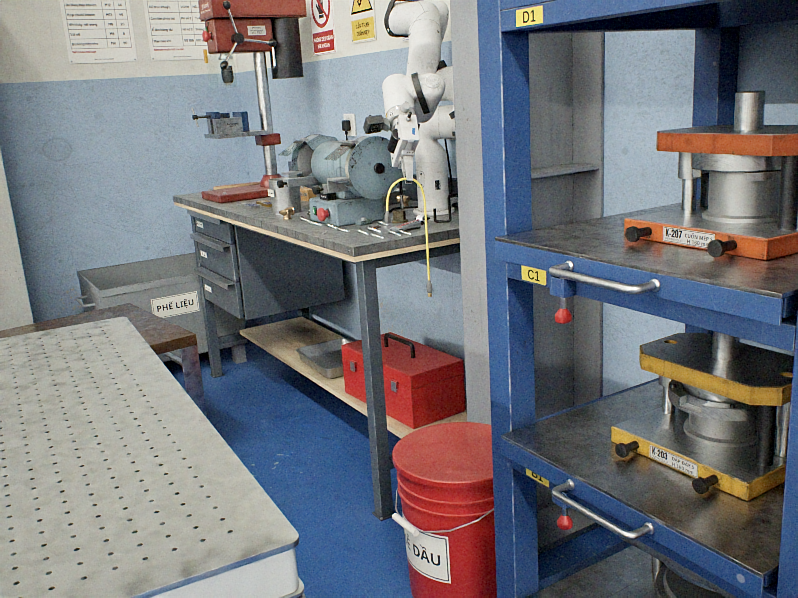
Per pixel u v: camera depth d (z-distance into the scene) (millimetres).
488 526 1688
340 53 2922
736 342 1223
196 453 863
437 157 2280
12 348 1295
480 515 1667
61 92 3450
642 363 1292
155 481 805
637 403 1483
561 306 1201
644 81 1746
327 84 3058
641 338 1898
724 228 1092
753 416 1184
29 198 3463
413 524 1743
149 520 729
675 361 1243
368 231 2114
